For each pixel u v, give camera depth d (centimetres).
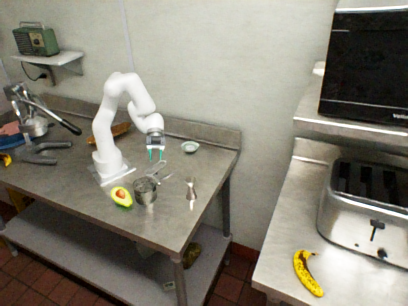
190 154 156.1
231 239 185.9
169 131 174.9
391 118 80.6
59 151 169.7
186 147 160.6
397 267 94.2
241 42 133.5
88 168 151.9
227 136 156.6
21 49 186.0
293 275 93.1
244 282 186.0
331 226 98.6
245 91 143.4
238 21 130.0
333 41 78.7
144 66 165.7
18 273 205.6
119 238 190.4
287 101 135.9
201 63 147.8
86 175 148.4
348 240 97.1
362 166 106.2
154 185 125.9
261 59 132.7
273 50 128.6
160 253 178.3
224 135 157.2
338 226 96.9
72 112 210.9
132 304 154.3
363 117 83.7
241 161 163.8
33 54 183.4
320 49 119.8
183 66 153.5
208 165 146.8
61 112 214.3
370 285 89.7
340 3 83.3
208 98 155.2
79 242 190.5
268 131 147.4
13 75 229.8
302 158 142.0
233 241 197.0
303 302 86.8
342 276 91.9
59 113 213.1
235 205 181.2
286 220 111.6
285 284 90.9
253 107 145.3
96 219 123.3
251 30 129.1
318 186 125.6
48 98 216.7
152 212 123.1
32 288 195.3
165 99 169.3
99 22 166.8
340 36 77.4
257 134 151.1
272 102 139.5
